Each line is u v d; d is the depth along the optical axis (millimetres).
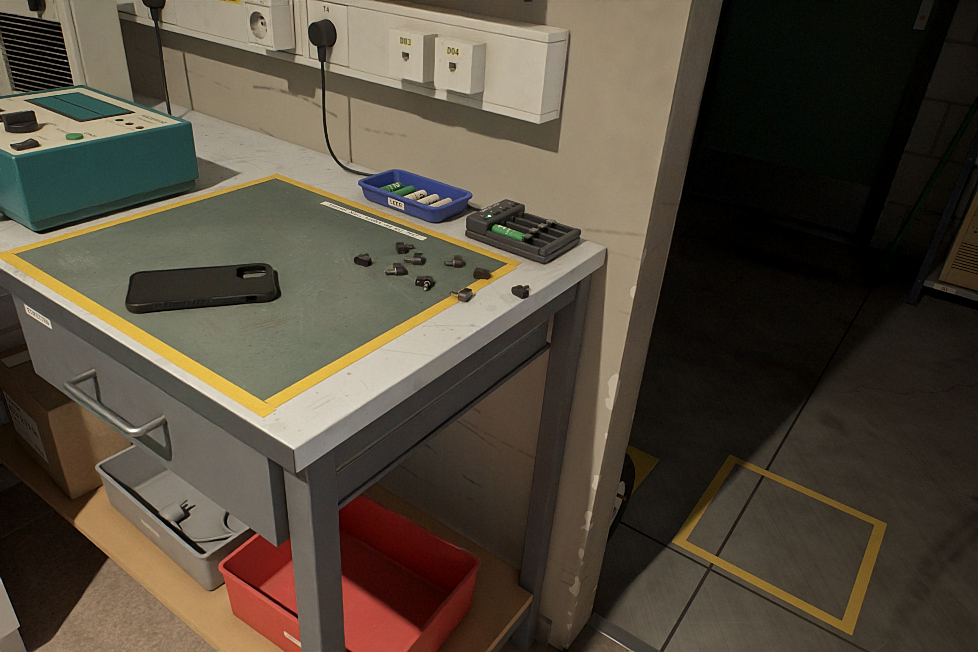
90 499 1432
